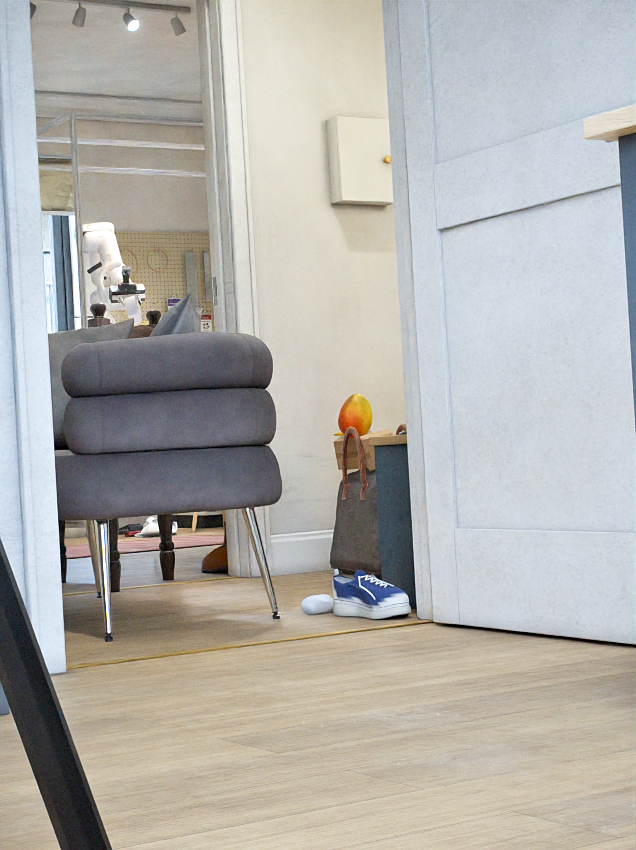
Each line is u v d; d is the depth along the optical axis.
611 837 1.788
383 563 4.458
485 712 2.646
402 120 4.017
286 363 5.831
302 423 5.856
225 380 4.139
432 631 3.808
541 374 3.549
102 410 3.960
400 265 4.071
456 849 1.774
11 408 3.405
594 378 3.398
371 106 6.066
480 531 3.749
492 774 2.157
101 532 4.029
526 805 1.965
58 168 7.199
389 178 6.002
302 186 5.895
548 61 3.482
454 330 3.822
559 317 3.488
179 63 9.239
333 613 4.345
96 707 2.936
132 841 1.896
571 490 3.478
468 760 2.260
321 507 5.883
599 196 3.360
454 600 3.851
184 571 6.219
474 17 3.702
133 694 3.071
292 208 5.870
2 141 3.404
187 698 2.982
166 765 2.349
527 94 3.549
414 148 3.913
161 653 3.683
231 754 2.406
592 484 3.418
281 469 5.803
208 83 5.789
